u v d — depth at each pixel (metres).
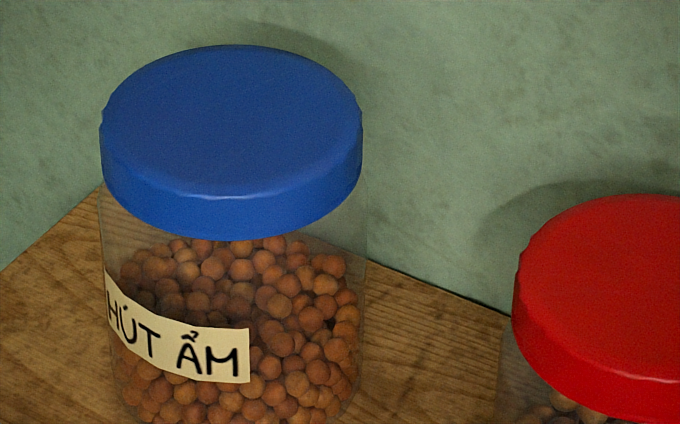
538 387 0.536
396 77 0.537
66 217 0.594
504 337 0.553
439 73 0.528
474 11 0.508
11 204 0.672
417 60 0.529
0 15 0.618
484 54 0.515
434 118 0.538
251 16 0.555
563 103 0.509
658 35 0.479
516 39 0.506
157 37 0.582
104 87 0.609
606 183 0.516
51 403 0.528
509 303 0.562
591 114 0.506
